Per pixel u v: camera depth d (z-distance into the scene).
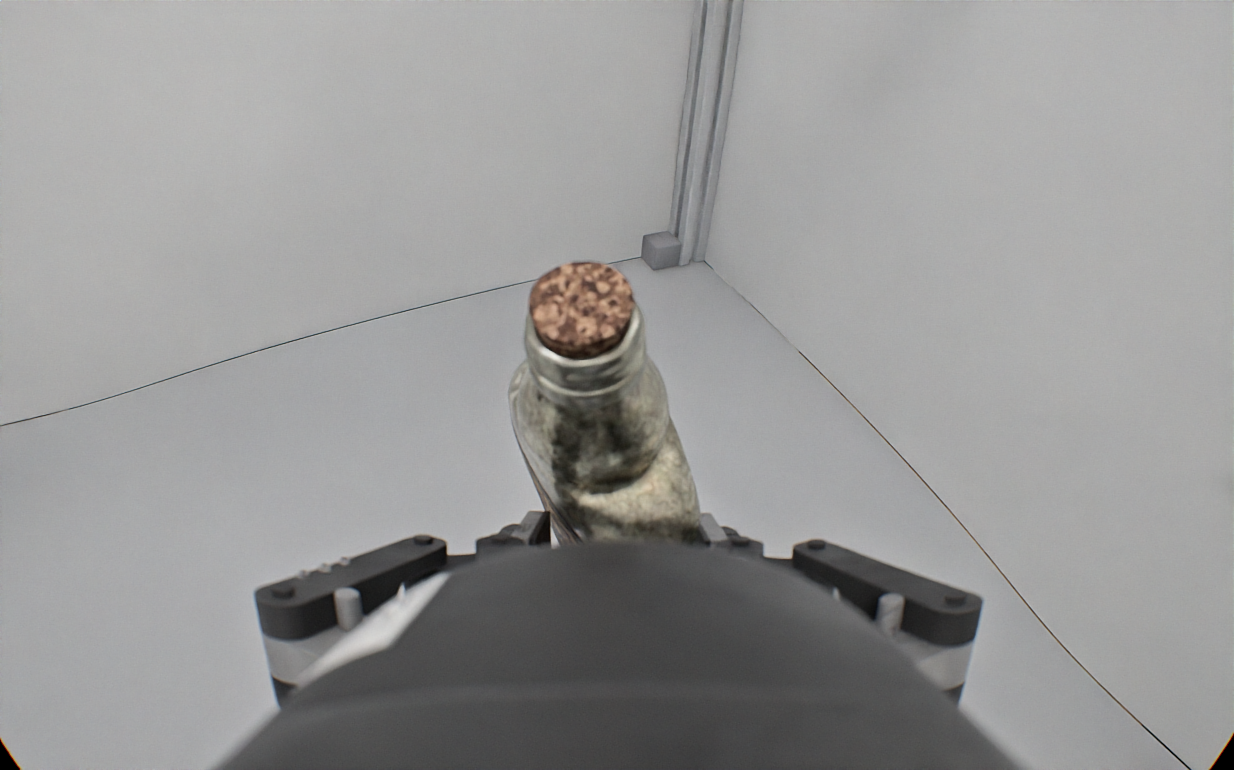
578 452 0.136
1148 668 0.291
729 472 0.502
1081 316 0.309
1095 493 0.314
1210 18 0.206
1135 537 0.287
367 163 0.519
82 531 0.364
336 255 0.563
